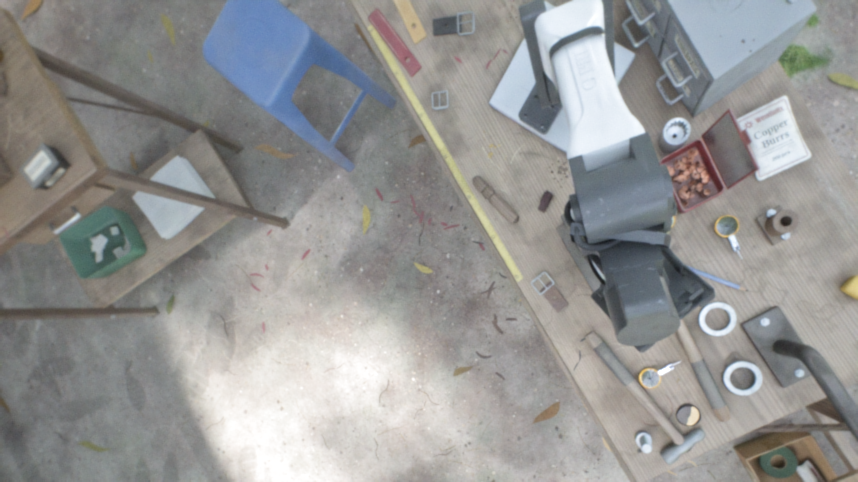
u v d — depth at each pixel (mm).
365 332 1851
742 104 810
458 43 893
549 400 1728
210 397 1991
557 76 409
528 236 887
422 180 1774
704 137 785
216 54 1395
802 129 796
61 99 1172
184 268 1979
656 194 334
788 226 765
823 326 805
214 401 1988
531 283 886
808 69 1525
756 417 831
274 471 1956
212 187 1706
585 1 417
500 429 1769
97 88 1398
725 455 1627
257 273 1920
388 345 1836
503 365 1754
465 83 894
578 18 412
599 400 879
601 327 871
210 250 1954
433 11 898
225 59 1391
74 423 2114
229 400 1976
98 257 1785
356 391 1872
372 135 1800
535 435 1745
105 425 2088
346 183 1831
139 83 1966
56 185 1167
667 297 374
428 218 1777
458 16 886
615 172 342
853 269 793
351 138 1817
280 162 1876
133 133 1984
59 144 1159
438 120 908
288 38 1353
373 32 921
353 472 1892
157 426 2043
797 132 784
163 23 1924
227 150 1914
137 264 1778
